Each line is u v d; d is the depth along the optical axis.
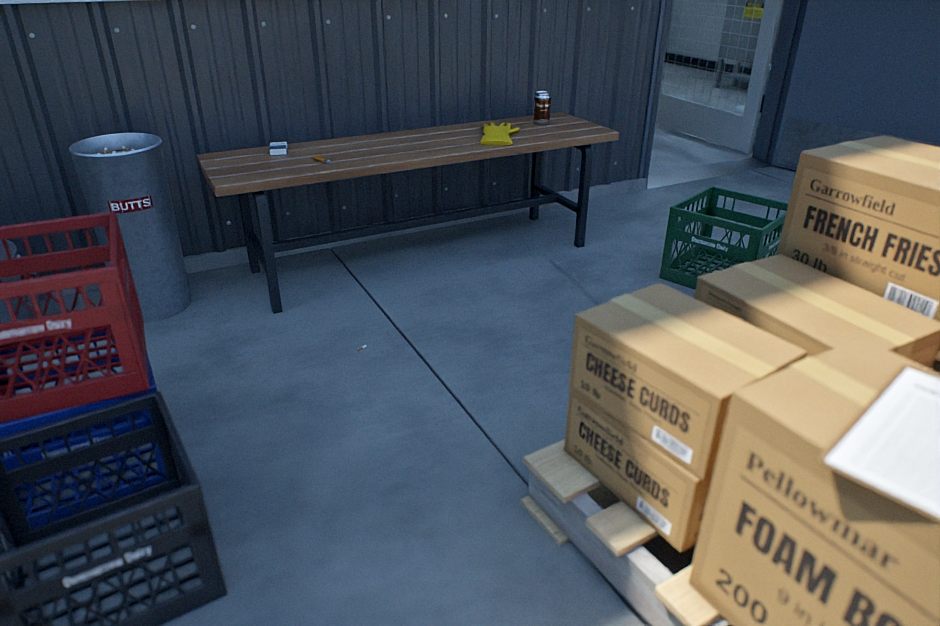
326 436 1.694
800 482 0.886
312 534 1.413
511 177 3.030
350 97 2.546
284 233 2.646
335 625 1.225
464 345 2.081
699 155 3.973
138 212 2.032
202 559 1.213
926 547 0.757
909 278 1.324
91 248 1.522
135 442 1.398
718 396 1.043
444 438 1.689
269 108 2.429
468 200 2.977
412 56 2.586
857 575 0.844
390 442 1.675
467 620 1.235
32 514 1.393
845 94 3.372
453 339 2.113
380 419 1.756
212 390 1.867
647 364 1.149
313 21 2.359
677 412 1.121
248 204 2.410
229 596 1.278
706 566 1.088
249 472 1.578
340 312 2.265
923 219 1.276
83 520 1.404
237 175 2.081
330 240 2.425
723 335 1.203
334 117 2.551
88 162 1.937
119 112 2.201
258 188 2.047
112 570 1.120
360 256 2.671
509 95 2.852
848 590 0.861
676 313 1.274
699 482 1.124
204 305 2.305
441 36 2.607
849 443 0.844
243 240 2.588
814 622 0.922
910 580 0.783
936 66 3.059
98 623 1.213
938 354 1.319
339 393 1.857
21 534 1.343
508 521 1.447
